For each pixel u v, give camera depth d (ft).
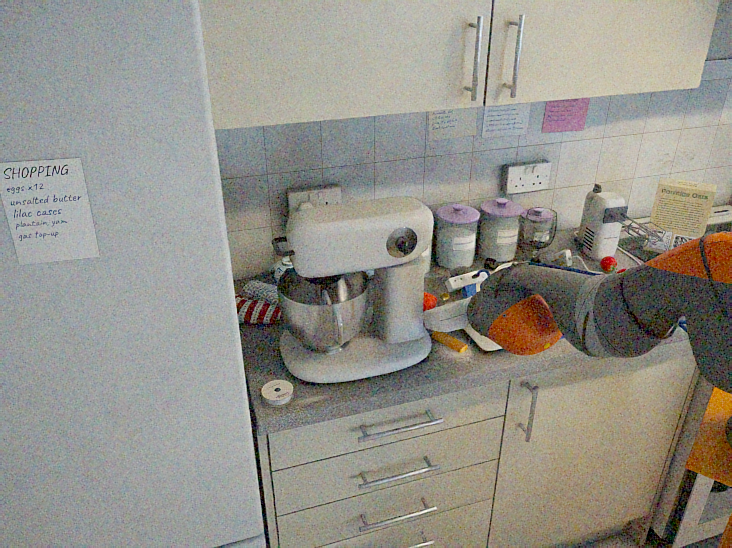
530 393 4.815
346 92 4.056
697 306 2.666
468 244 5.613
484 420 4.799
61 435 3.251
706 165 6.745
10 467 3.243
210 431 3.548
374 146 5.410
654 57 4.680
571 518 5.818
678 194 5.716
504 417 4.876
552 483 5.462
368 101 4.131
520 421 4.933
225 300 3.188
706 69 6.152
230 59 3.737
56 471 3.344
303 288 4.599
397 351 4.389
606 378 5.024
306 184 5.374
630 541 6.533
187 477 3.652
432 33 4.055
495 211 5.661
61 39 2.427
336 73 3.978
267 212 5.380
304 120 4.054
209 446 3.597
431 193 5.813
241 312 4.889
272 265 5.425
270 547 4.697
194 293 3.114
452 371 4.368
